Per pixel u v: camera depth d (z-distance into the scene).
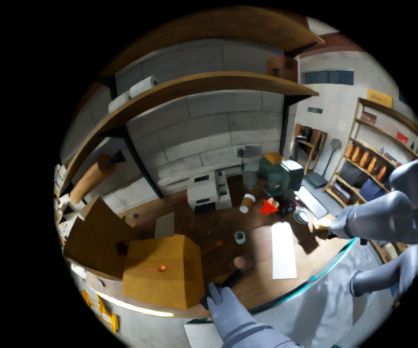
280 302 0.223
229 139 0.592
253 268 0.337
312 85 1.199
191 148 0.543
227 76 0.195
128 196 0.523
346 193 1.363
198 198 0.467
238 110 0.478
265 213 0.485
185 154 0.552
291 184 0.484
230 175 0.789
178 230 0.464
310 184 2.019
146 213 0.547
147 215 0.534
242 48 0.192
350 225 0.137
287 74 0.226
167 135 0.429
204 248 0.401
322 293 0.196
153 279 0.174
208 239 0.434
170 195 0.674
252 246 0.405
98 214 0.149
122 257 0.212
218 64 0.250
